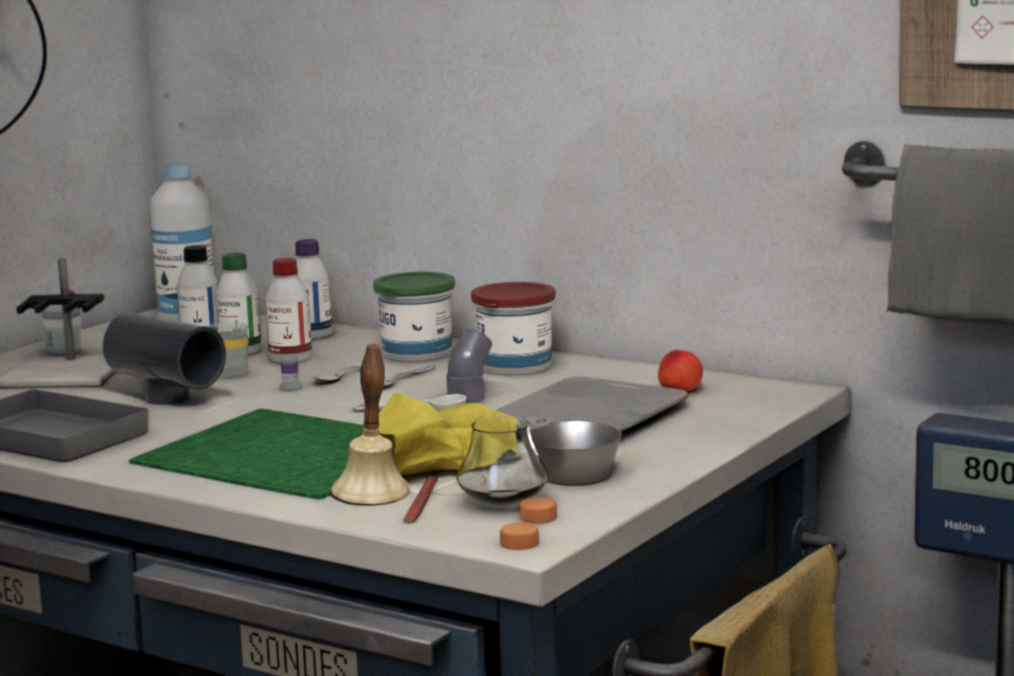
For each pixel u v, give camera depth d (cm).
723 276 236.2
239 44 272.0
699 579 216.7
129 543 236.2
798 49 223.9
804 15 222.5
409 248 262.9
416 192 260.1
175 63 279.7
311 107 267.1
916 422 225.9
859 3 218.4
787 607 201.2
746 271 234.2
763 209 231.1
